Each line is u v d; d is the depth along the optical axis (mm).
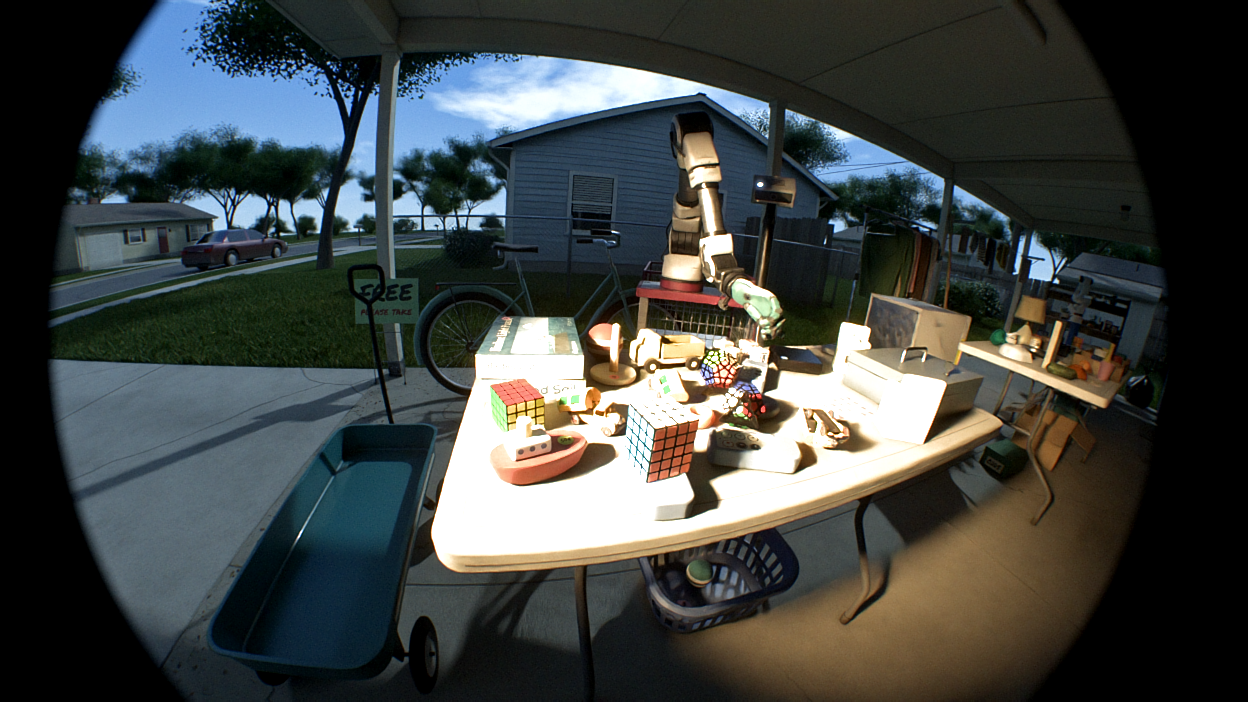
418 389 2099
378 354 1044
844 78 1927
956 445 494
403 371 2284
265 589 507
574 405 540
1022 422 1455
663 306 2245
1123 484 976
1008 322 4165
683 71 2030
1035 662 443
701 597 912
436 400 1992
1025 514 1025
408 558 674
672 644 767
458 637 729
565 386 623
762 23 1541
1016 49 927
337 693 498
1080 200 2184
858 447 504
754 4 1383
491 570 311
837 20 1330
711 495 405
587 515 365
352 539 730
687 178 936
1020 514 1034
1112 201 1778
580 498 391
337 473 952
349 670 390
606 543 332
